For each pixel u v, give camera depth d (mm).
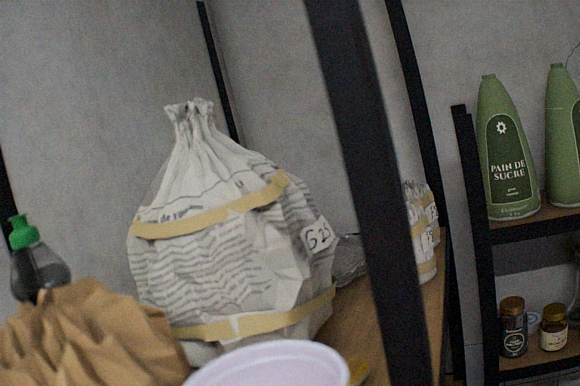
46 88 504
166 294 437
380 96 275
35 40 487
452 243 922
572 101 655
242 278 436
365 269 723
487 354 756
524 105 803
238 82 984
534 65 775
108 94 617
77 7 564
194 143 485
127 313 243
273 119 981
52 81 514
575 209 676
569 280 851
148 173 680
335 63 262
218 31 968
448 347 985
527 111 804
